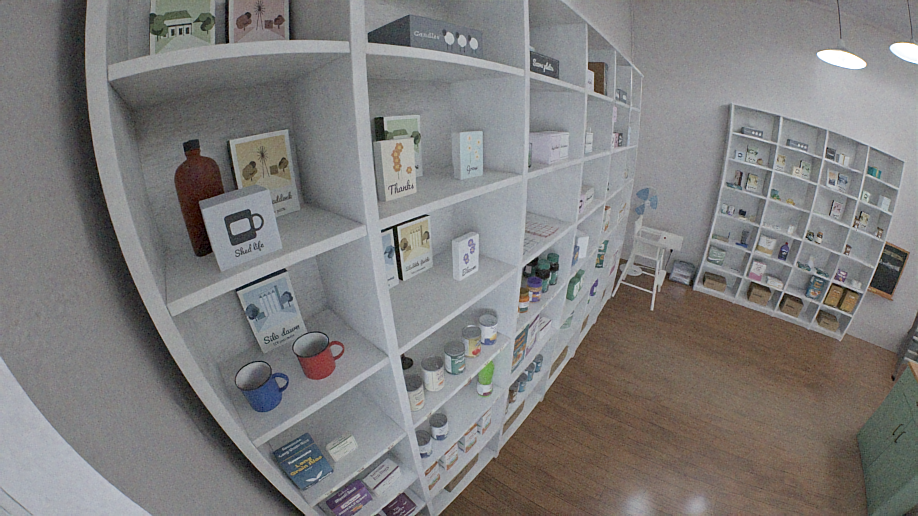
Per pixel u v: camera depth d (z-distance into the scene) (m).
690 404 1.856
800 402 1.472
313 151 0.627
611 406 1.999
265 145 0.579
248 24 0.447
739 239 2.917
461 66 0.665
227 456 0.478
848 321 1.763
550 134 1.113
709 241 2.996
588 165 1.896
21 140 0.079
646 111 3.250
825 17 1.112
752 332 2.426
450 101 1.044
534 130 1.471
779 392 1.658
